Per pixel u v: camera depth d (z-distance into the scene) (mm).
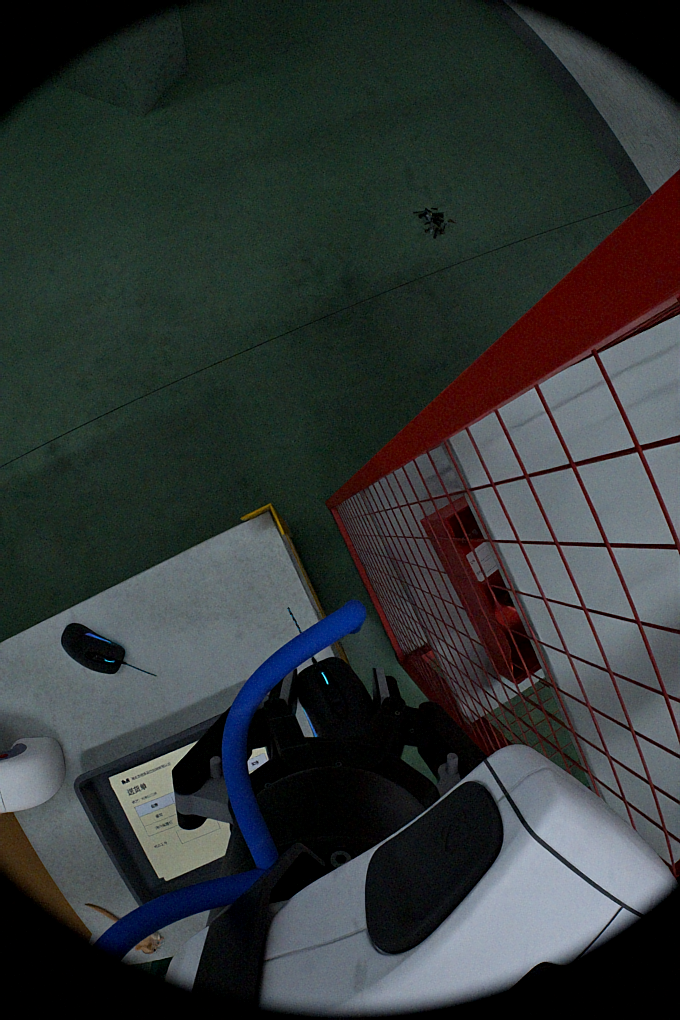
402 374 1566
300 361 1524
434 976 57
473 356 1606
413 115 1671
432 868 72
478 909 60
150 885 496
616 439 410
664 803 387
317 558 1476
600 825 68
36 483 1382
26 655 509
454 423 320
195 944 82
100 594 528
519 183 1702
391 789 134
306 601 558
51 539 1374
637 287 139
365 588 1487
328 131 1616
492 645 821
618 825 71
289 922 76
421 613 877
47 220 1453
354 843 108
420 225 1626
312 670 271
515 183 1700
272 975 65
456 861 69
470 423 312
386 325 1574
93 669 502
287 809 122
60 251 1451
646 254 130
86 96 1510
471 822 73
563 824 65
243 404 1488
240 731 102
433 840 77
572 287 166
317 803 122
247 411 1487
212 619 542
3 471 1370
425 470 903
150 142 1525
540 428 400
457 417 311
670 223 117
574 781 76
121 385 1442
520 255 1670
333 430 1519
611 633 393
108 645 510
